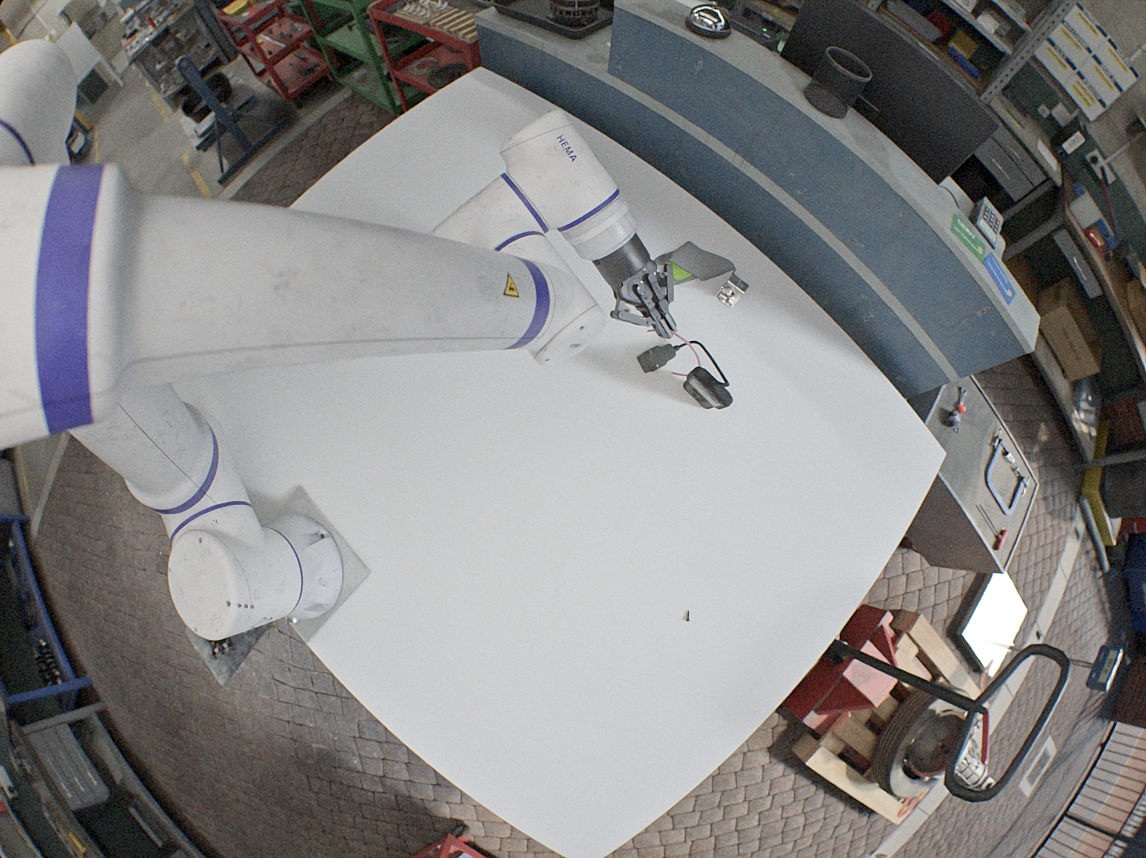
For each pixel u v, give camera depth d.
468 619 0.711
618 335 0.803
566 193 0.489
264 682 1.398
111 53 2.274
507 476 0.754
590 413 0.777
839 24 0.448
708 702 0.699
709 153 0.767
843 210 0.636
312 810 1.289
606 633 0.716
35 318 0.063
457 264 0.305
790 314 0.827
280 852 1.199
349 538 0.723
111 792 0.923
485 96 0.901
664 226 0.847
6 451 1.401
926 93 0.437
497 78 0.915
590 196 0.494
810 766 1.299
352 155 0.861
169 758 1.231
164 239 0.119
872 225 0.609
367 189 0.843
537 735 0.679
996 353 0.551
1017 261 1.704
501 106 0.894
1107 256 0.929
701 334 0.810
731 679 0.708
